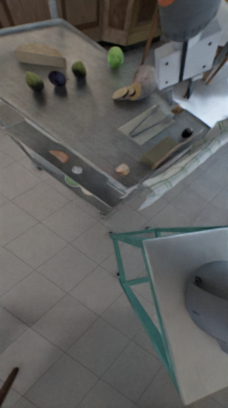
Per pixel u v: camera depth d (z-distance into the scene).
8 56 0.422
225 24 1.114
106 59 0.500
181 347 0.323
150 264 0.359
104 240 1.157
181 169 0.290
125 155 0.409
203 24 0.243
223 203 1.489
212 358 0.329
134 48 1.867
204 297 0.315
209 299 0.306
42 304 0.967
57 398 0.860
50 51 0.422
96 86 0.457
